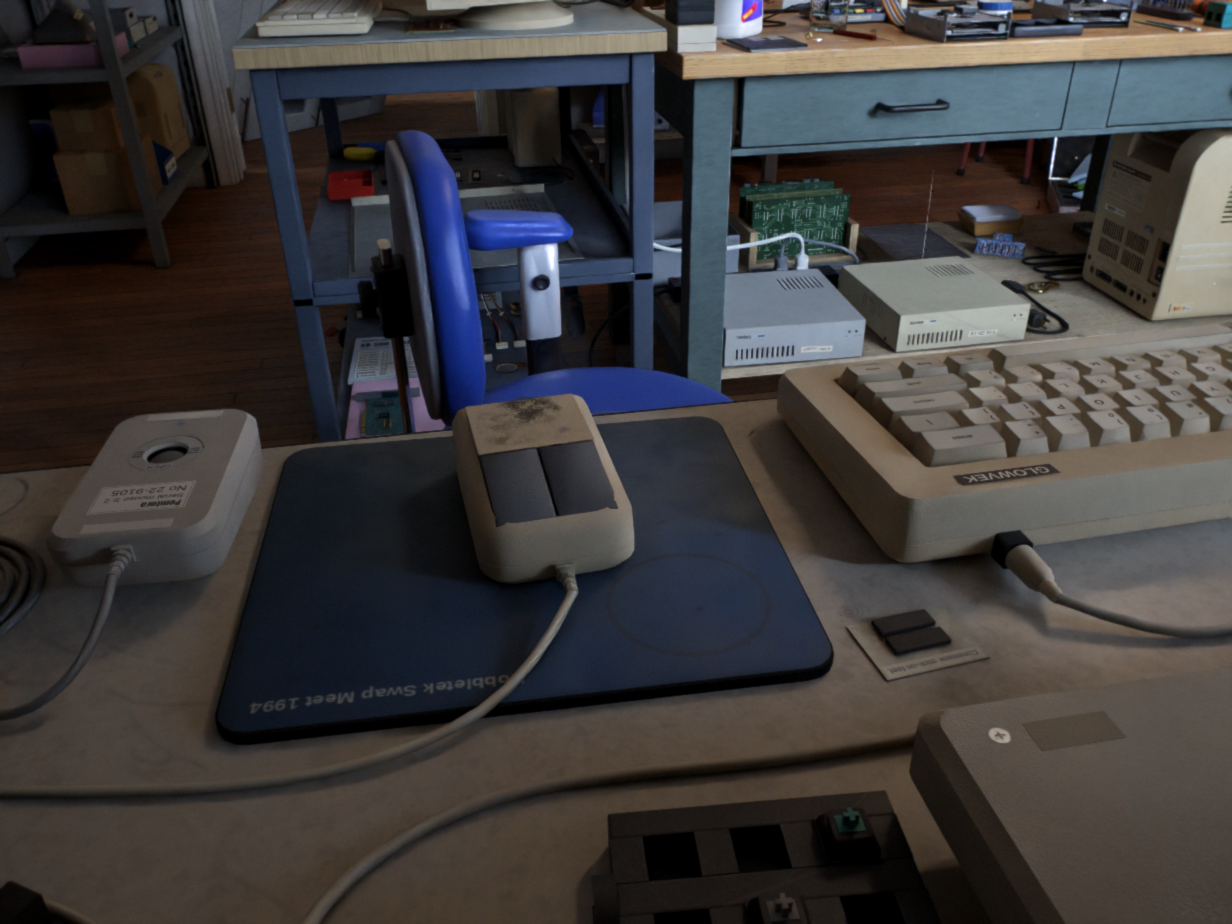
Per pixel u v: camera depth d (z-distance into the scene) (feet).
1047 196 11.210
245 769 1.036
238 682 1.124
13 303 8.966
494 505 1.263
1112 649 1.175
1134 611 1.234
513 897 0.901
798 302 5.937
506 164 6.905
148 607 1.269
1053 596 1.210
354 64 4.262
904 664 1.154
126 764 1.044
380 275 3.258
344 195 6.196
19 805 1.000
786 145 5.012
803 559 1.337
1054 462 1.331
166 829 0.972
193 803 0.999
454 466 1.528
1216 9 5.123
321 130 14.925
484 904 0.896
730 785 1.008
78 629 1.234
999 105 5.084
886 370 1.571
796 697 1.114
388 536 1.369
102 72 8.814
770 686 1.130
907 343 5.854
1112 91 5.155
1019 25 5.057
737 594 1.248
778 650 1.157
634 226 4.882
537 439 1.368
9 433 6.849
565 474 1.310
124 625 1.239
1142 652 1.170
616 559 1.281
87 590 1.301
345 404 6.058
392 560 1.320
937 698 1.110
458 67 4.401
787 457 1.570
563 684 1.114
